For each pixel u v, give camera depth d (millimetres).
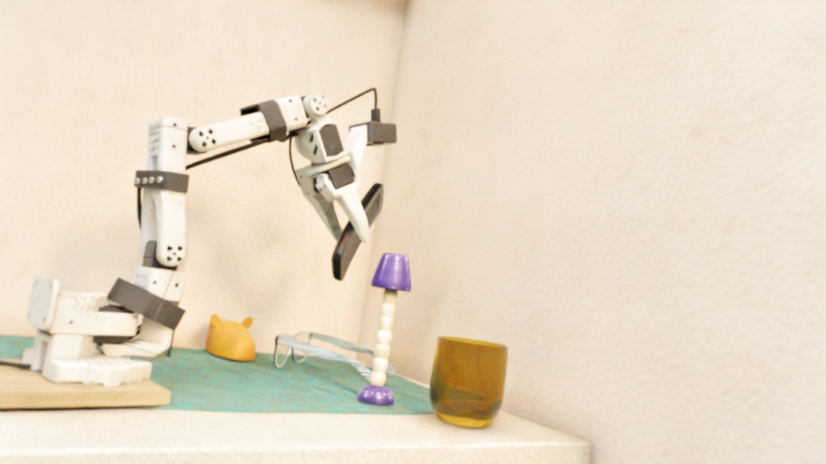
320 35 1119
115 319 590
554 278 773
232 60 1036
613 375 678
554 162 806
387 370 949
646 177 685
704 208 623
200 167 1006
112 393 532
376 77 1177
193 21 1005
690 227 632
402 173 1117
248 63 1050
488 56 962
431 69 1094
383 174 1173
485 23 983
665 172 667
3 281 865
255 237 1051
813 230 536
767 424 540
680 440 603
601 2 785
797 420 522
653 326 648
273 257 1067
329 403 677
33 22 889
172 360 824
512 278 835
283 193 1078
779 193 565
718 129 624
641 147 698
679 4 688
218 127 636
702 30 658
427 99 1089
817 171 541
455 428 648
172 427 505
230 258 1029
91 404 521
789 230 552
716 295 597
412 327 1010
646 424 636
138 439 460
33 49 889
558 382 740
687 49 670
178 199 614
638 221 685
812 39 563
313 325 1102
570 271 753
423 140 1077
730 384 572
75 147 914
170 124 616
